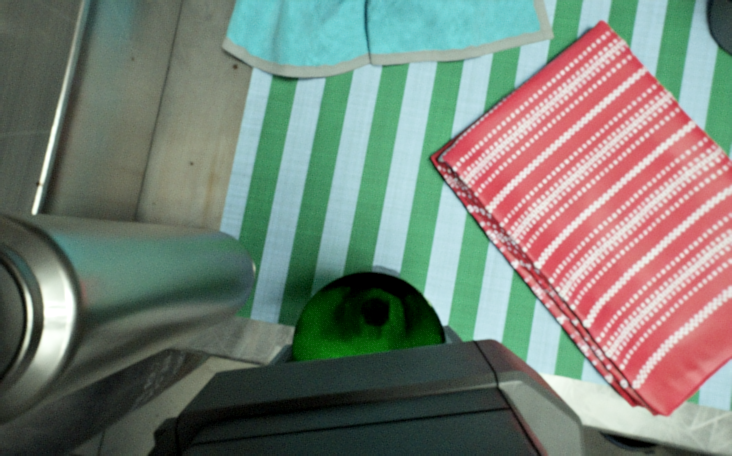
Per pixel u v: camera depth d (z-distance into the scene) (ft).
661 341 0.829
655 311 0.835
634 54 0.873
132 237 0.484
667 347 0.826
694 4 0.919
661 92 0.861
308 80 0.916
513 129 0.857
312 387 0.325
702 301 0.834
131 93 0.809
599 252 0.848
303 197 0.898
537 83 0.854
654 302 0.837
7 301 0.368
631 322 0.830
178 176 0.909
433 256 0.887
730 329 0.807
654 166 0.859
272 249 0.891
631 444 2.727
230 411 0.307
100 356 0.399
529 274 0.855
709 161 0.845
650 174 0.859
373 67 0.916
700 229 0.846
